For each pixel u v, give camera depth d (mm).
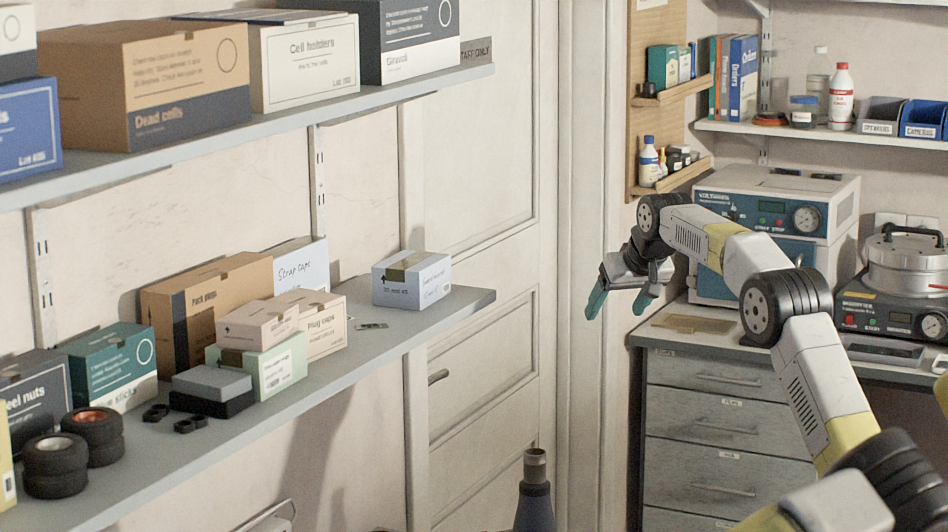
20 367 1592
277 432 2193
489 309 3059
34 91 1350
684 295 3812
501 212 3073
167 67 1503
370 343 1991
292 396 1790
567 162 3279
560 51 3220
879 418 3967
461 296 2208
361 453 2430
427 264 2158
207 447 1630
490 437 3137
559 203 3314
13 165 1338
